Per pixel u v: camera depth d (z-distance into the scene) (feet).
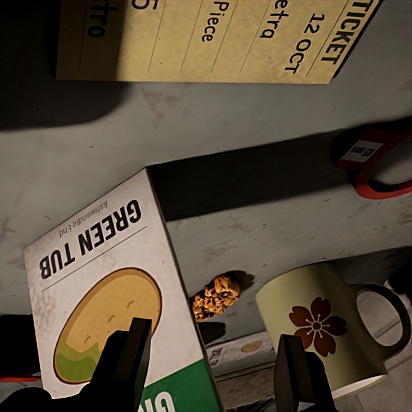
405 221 1.657
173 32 0.723
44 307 1.003
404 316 1.708
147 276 0.898
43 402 0.439
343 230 1.559
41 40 0.684
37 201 0.972
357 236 1.636
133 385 0.481
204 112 0.908
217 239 1.344
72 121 0.826
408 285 2.155
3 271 1.145
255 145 1.041
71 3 0.638
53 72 0.734
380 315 2.353
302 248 1.577
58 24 0.663
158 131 0.912
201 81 0.822
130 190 0.983
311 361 0.562
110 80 0.761
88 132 0.859
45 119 0.804
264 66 0.838
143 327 0.567
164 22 0.705
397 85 1.020
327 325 1.598
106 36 0.694
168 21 0.705
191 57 0.773
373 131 1.100
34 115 0.790
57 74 0.722
